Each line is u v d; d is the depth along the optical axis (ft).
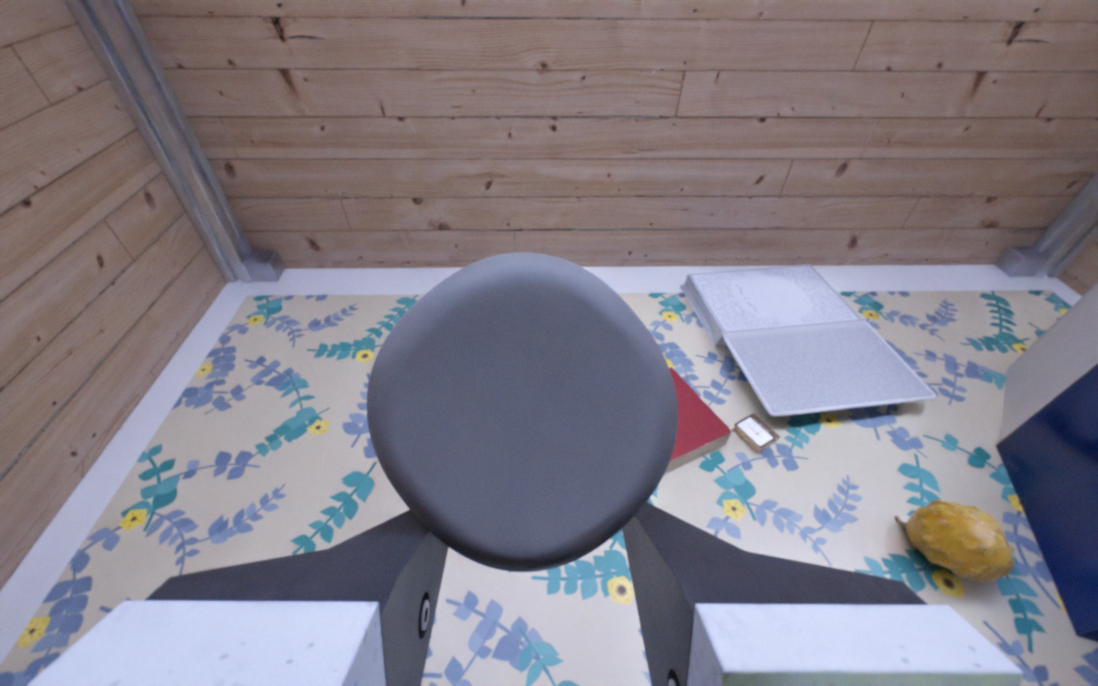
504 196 2.259
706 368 2.019
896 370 1.894
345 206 2.277
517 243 2.445
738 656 0.197
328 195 2.235
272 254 2.405
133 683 0.183
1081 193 2.300
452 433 0.304
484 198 2.264
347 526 1.513
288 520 1.525
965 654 0.199
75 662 0.192
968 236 2.476
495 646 1.280
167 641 0.202
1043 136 2.112
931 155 2.162
